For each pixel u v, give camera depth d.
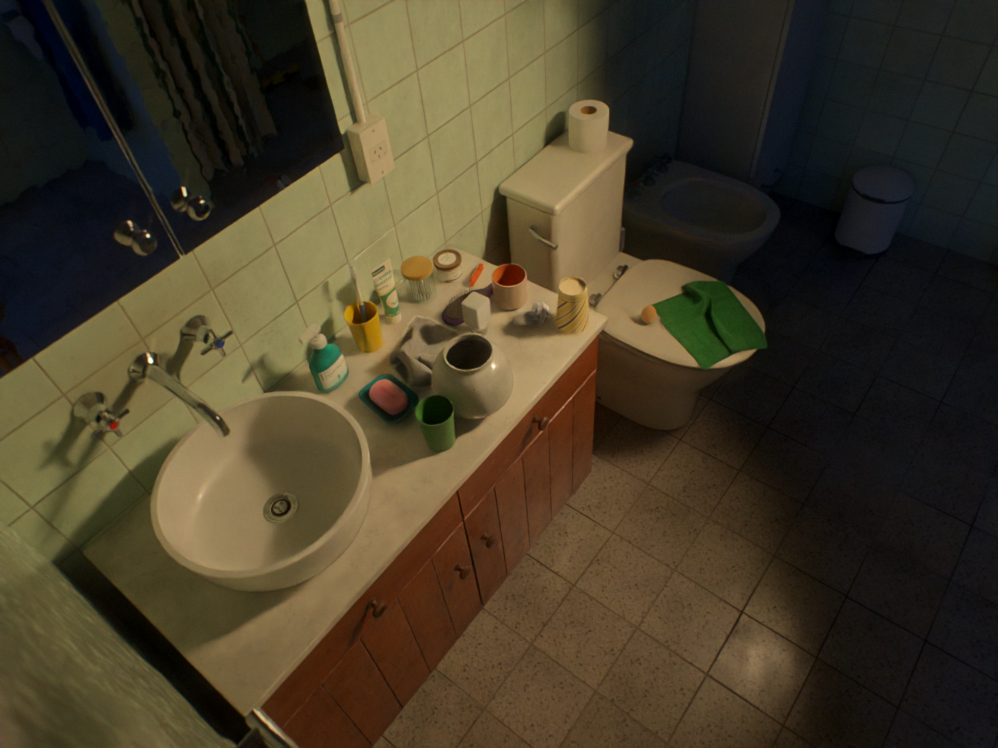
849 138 2.707
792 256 2.783
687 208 2.581
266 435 1.403
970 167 2.509
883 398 2.313
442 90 1.554
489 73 1.656
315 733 1.376
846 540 2.007
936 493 2.080
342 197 1.455
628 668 1.826
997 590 1.885
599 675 1.820
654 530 2.071
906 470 2.137
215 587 1.253
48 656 0.581
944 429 2.220
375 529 1.304
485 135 1.747
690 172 2.540
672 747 1.702
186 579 1.267
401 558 1.341
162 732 0.718
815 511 2.072
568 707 1.776
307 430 1.401
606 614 1.921
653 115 2.458
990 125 2.387
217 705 1.601
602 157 1.912
